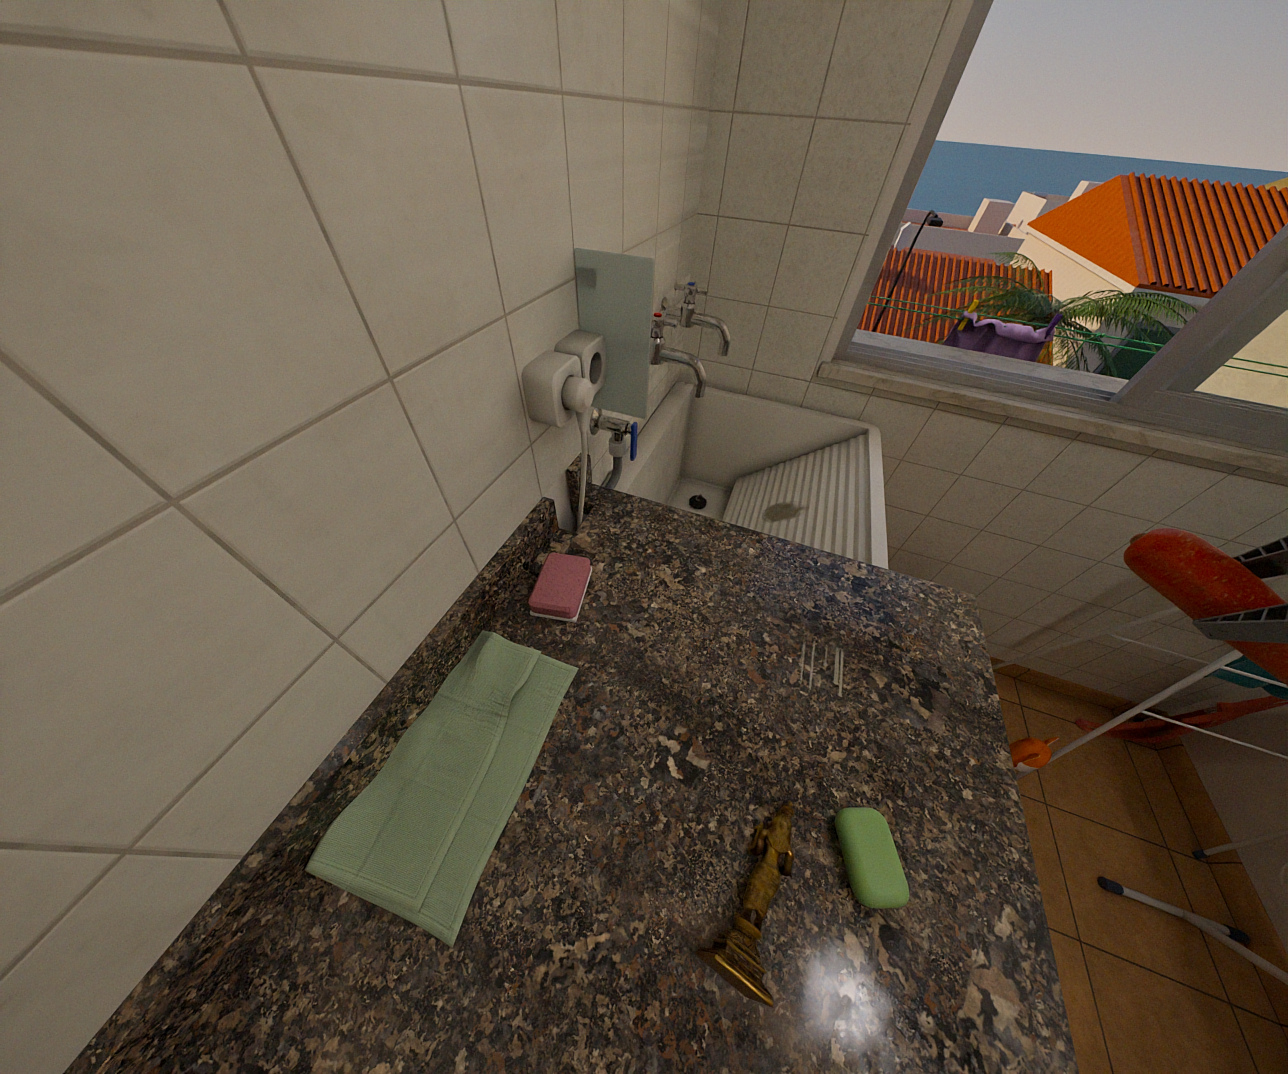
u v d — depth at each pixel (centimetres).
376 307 25.8
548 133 35.2
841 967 30.0
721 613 51.4
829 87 62.9
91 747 18.9
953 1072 26.6
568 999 28.4
